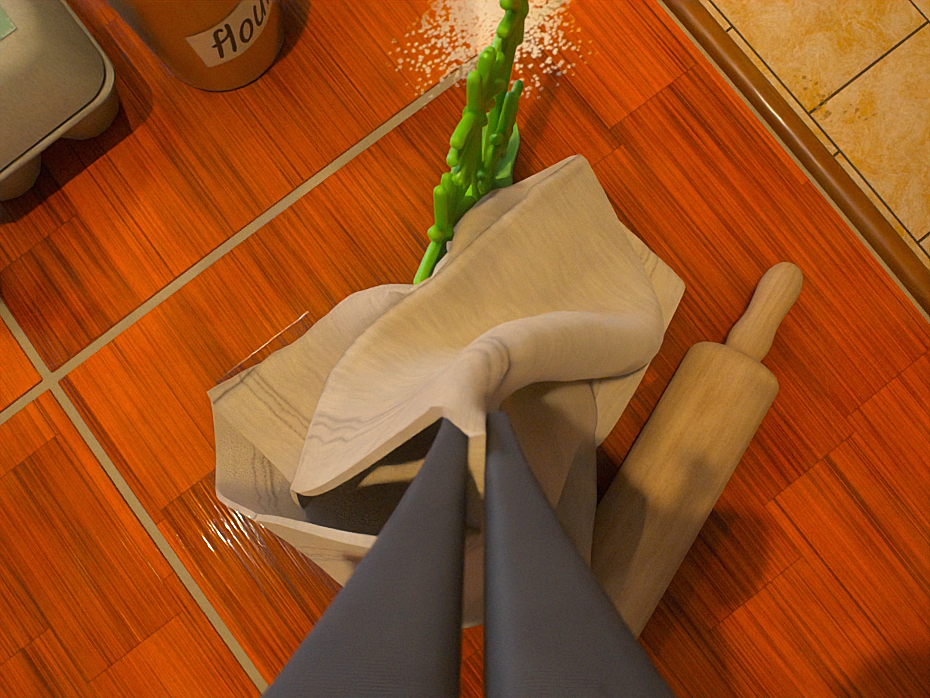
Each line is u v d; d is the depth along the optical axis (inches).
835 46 49.20
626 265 10.04
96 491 12.02
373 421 6.98
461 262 8.74
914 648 11.44
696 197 12.28
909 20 49.26
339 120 12.57
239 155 12.55
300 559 11.83
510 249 9.06
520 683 2.32
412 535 3.00
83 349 12.32
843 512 11.69
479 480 3.72
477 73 7.40
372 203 12.41
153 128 12.65
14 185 11.82
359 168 12.48
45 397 12.21
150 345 12.25
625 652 2.44
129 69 12.77
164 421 12.11
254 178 12.50
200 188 12.51
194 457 12.04
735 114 12.41
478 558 5.95
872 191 48.11
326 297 12.26
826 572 11.60
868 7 49.43
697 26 12.60
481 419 3.79
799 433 11.83
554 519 3.15
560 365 5.71
